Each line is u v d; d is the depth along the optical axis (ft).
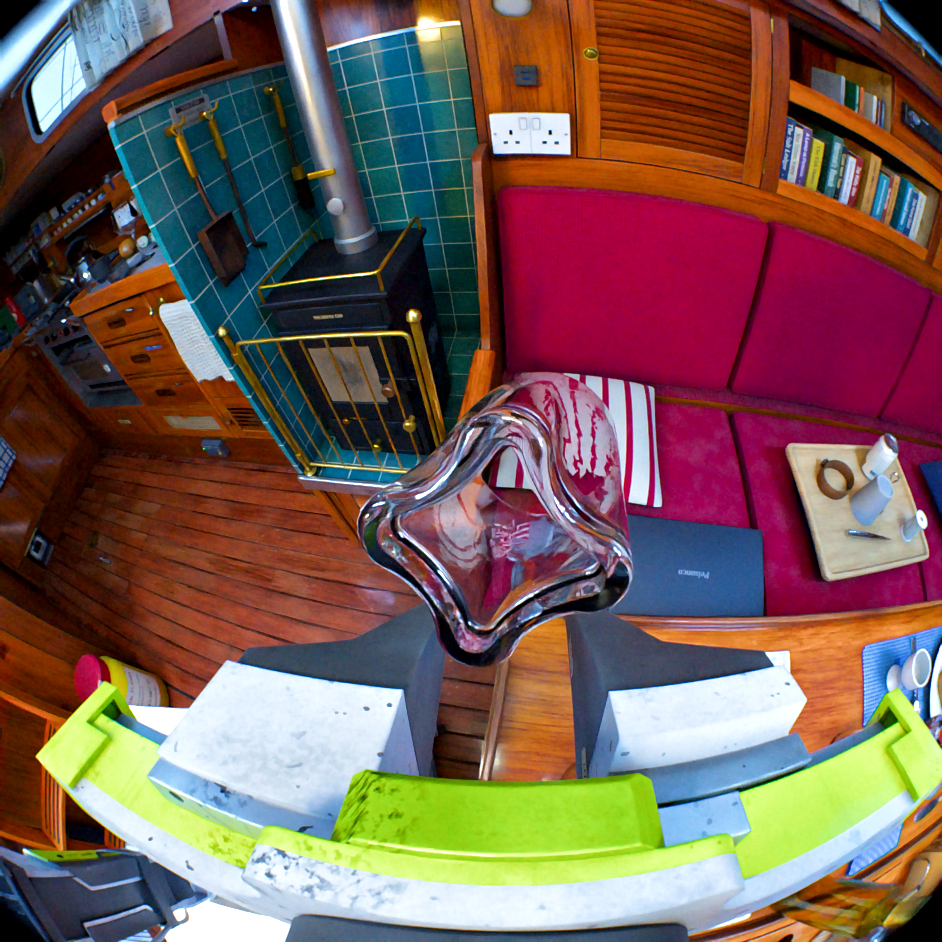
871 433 2.703
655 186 2.168
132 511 5.077
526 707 1.254
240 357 2.137
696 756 0.177
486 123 2.055
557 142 2.026
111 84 1.187
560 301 2.821
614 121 1.870
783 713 0.165
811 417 2.884
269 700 0.205
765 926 0.457
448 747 3.167
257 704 0.200
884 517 2.017
